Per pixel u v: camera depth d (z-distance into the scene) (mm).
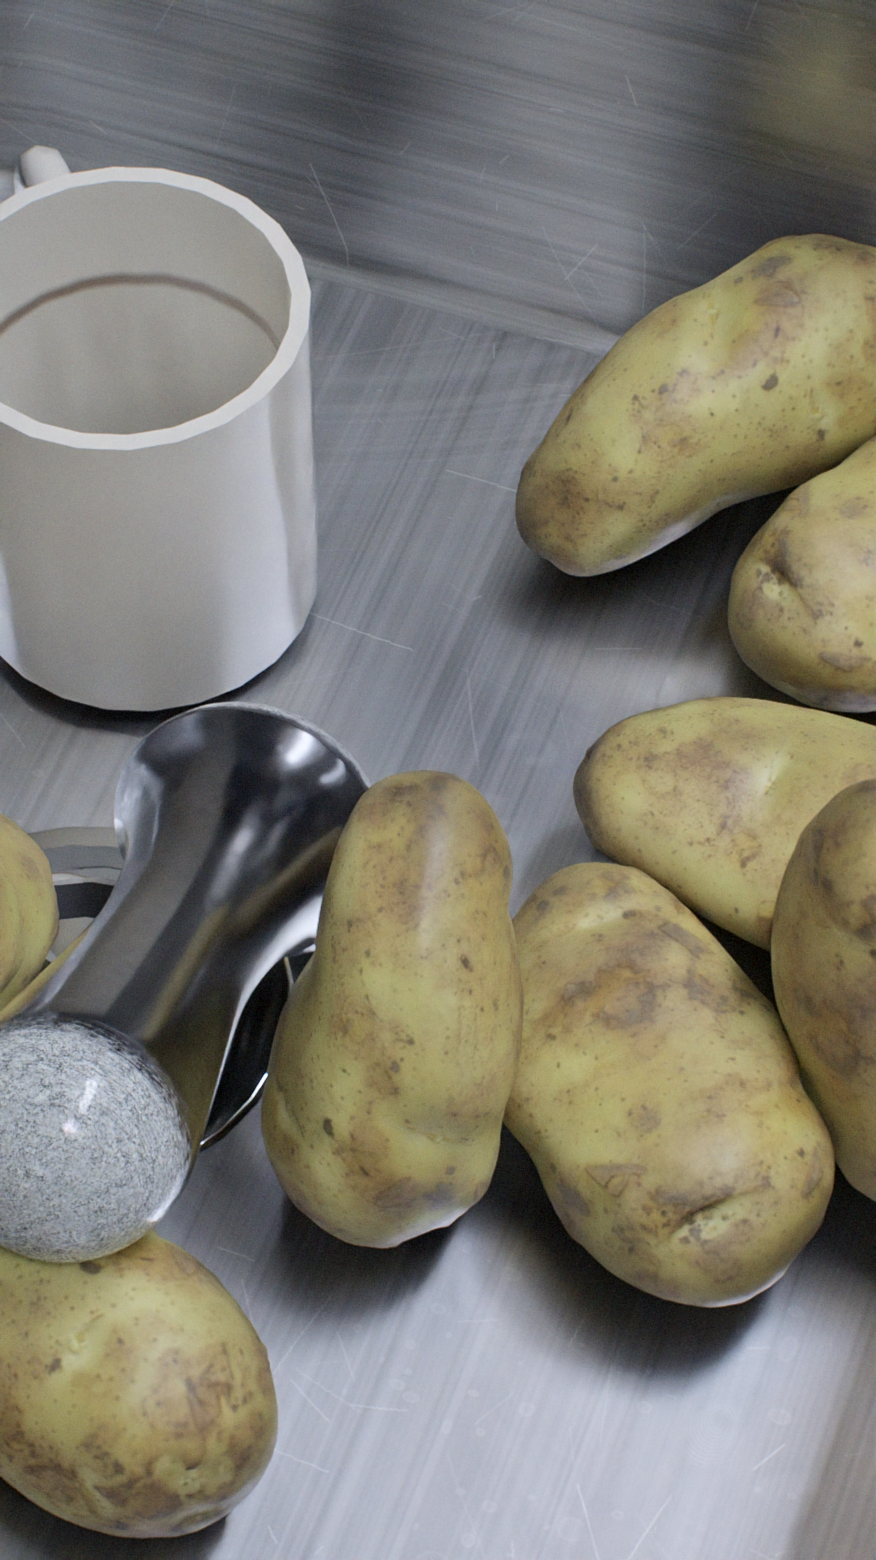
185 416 910
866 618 848
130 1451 733
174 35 926
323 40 911
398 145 927
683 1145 764
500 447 930
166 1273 746
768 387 864
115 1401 733
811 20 856
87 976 739
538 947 808
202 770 810
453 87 907
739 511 919
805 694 862
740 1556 767
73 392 899
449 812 746
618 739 830
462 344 948
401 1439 781
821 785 817
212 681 876
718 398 865
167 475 814
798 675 856
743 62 872
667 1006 786
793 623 851
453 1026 744
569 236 929
